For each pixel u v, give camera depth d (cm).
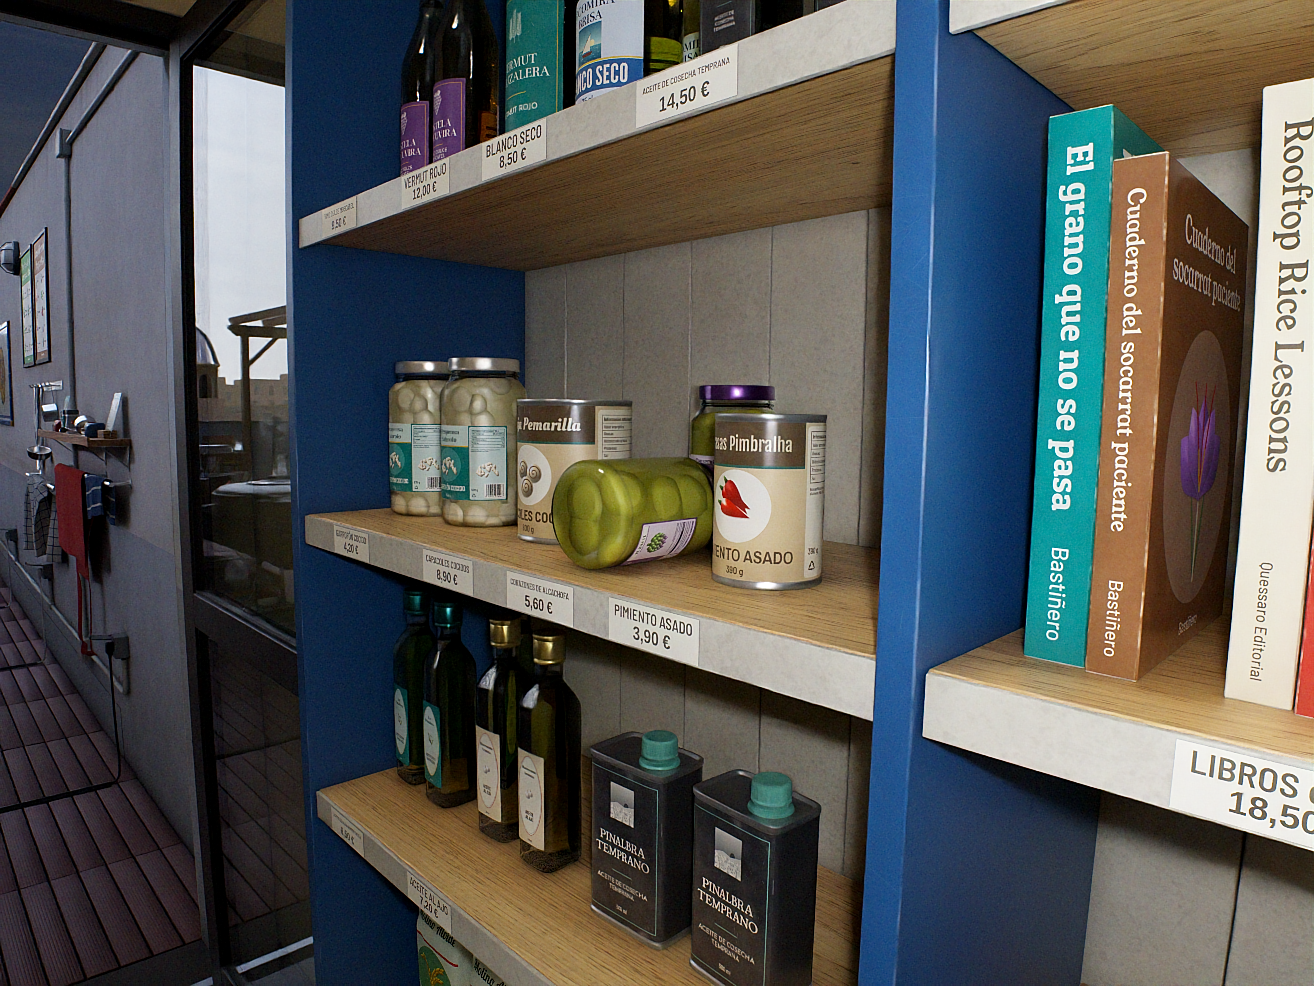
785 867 54.7
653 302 86.5
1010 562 42.2
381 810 84.2
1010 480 41.3
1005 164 38.4
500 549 66.0
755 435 51.5
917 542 35.4
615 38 57.9
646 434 88.4
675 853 62.9
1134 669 34.5
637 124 46.8
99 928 205.1
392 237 81.1
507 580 58.8
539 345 100.9
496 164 56.9
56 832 251.6
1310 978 48.3
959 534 37.8
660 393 86.5
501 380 77.7
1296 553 30.4
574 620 53.7
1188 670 36.1
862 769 71.6
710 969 59.0
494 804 77.9
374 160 87.4
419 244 84.7
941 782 38.7
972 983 43.9
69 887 222.4
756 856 54.9
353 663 90.4
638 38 57.9
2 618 504.4
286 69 81.5
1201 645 40.1
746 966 56.1
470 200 66.4
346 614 89.4
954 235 35.3
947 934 40.9
